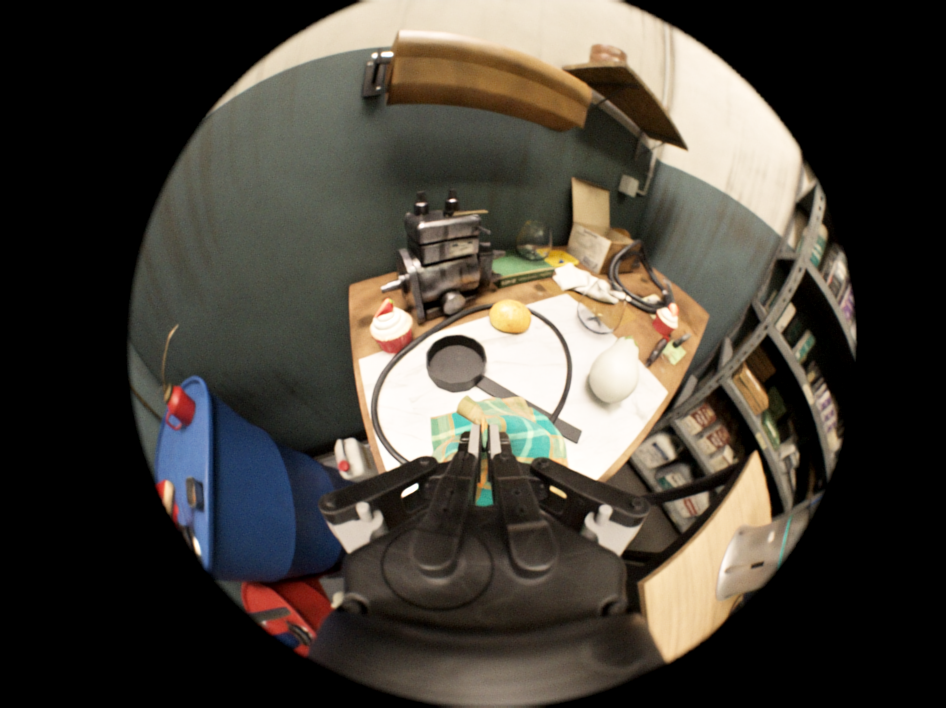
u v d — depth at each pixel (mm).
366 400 251
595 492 63
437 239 275
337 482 606
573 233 611
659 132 337
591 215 609
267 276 276
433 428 236
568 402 281
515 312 349
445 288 339
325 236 321
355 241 373
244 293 248
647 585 77
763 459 296
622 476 925
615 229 707
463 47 81
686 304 591
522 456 167
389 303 272
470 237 309
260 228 204
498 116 298
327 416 678
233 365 296
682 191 571
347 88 112
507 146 371
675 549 113
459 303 361
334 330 485
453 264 328
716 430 480
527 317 357
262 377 394
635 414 271
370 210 345
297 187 211
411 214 286
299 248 297
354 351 303
